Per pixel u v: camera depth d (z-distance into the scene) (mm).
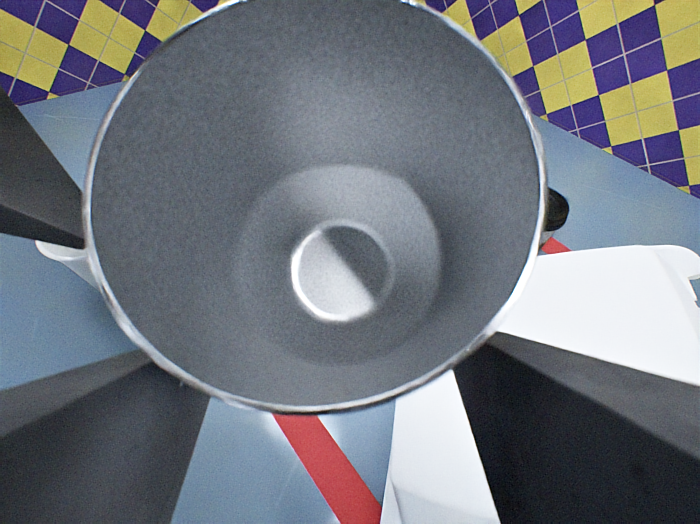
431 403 230
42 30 564
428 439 217
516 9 623
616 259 224
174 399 78
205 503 276
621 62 545
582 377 53
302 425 315
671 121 532
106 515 56
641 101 549
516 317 236
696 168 535
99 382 58
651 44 510
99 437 55
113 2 596
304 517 274
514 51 659
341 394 55
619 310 204
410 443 221
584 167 585
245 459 296
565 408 50
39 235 106
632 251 222
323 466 296
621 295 209
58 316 367
